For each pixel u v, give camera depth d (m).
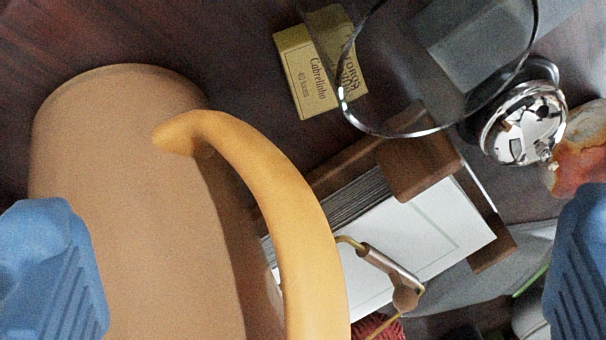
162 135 0.214
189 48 0.256
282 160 0.176
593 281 0.088
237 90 0.288
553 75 0.361
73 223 0.107
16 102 0.242
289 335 0.142
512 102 0.337
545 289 0.115
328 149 0.352
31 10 0.209
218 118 0.194
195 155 0.222
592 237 0.097
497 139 0.346
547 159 0.344
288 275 0.147
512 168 0.454
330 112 0.325
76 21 0.222
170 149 0.216
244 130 0.188
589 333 0.089
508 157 0.353
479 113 0.355
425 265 0.449
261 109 0.304
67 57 0.234
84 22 0.224
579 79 0.384
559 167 0.411
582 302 0.093
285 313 0.145
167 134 0.213
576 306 0.097
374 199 0.352
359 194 0.359
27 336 0.078
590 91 0.403
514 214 0.531
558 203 0.553
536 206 0.536
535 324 0.732
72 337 0.094
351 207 0.357
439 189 0.358
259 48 0.271
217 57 0.266
